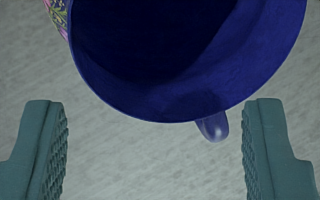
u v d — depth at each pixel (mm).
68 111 414
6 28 378
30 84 398
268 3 300
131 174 450
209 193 476
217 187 475
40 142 204
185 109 296
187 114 293
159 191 463
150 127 436
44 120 213
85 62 278
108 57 333
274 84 446
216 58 321
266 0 303
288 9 288
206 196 477
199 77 310
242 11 331
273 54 294
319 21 432
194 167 461
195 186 470
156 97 299
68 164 433
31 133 207
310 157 485
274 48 294
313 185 186
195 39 346
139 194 460
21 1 373
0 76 391
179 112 294
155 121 286
